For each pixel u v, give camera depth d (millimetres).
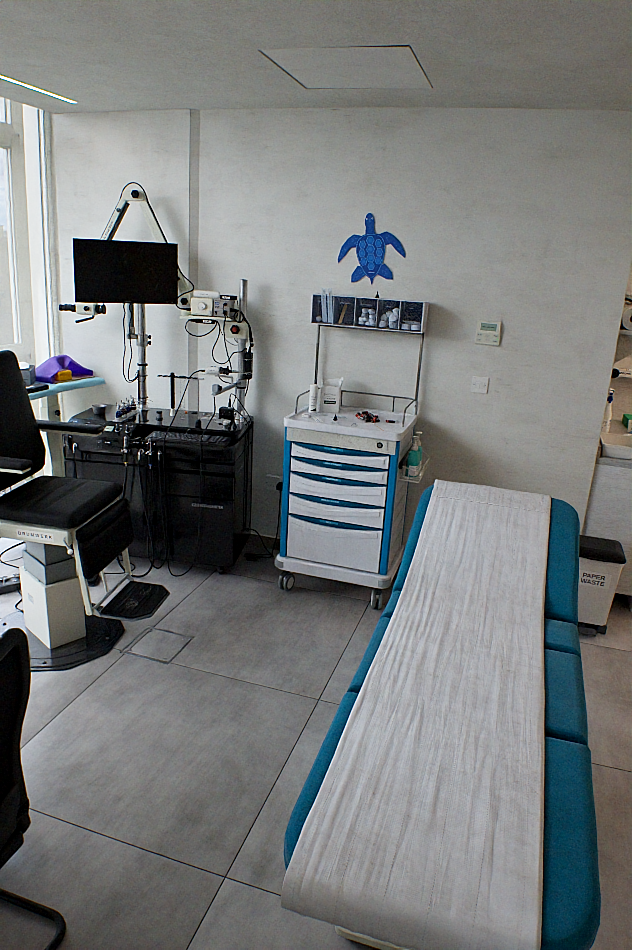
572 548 2552
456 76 2676
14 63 2776
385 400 3728
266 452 4043
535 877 1289
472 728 1699
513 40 2201
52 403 4156
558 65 2425
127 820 2107
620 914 1862
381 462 3300
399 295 3541
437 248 3415
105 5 2081
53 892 1836
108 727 2529
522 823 1414
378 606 3517
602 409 3392
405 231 3439
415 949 1234
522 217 3251
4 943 1676
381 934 1240
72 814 2113
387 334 3620
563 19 1976
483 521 2684
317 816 1417
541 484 3596
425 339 3566
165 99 3368
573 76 2543
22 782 1583
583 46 2197
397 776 1531
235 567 3934
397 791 1487
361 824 1399
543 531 2621
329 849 1337
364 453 3317
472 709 1769
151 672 2889
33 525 2713
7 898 1780
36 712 2581
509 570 2466
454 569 2481
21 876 1876
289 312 3752
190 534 3689
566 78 2578
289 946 1733
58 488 2923
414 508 3857
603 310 3259
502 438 3590
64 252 4043
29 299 4297
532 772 1555
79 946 1688
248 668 2965
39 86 3172
